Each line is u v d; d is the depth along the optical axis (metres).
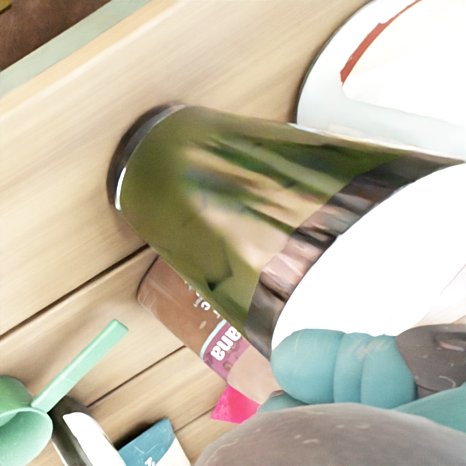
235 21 0.235
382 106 0.237
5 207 0.239
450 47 0.219
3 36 0.946
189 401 0.444
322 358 0.078
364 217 0.145
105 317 0.323
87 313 0.313
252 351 0.245
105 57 0.217
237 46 0.243
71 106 0.223
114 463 0.311
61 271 0.281
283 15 0.244
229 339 0.255
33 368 0.323
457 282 0.513
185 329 0.279
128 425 0.424
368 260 0.159
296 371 0.081
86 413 0.348
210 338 0.264
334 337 0.079
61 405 0.340
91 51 0.221
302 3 0.245
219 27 0.233
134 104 0.236
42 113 0.219
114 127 0.239
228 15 0.231
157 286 0.299
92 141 0.238
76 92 0.220
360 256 0.155
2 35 0.945
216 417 0.475
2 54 0.963
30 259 0.265
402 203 0.148
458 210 0.162
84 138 0.235
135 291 0.320
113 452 0.326
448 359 0.068
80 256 0.280
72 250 0.275
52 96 0.217
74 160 0.240
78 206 0.258
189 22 0.225
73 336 0.321
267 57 0.254
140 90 0.234
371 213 0.145
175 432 0.473
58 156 0.235
